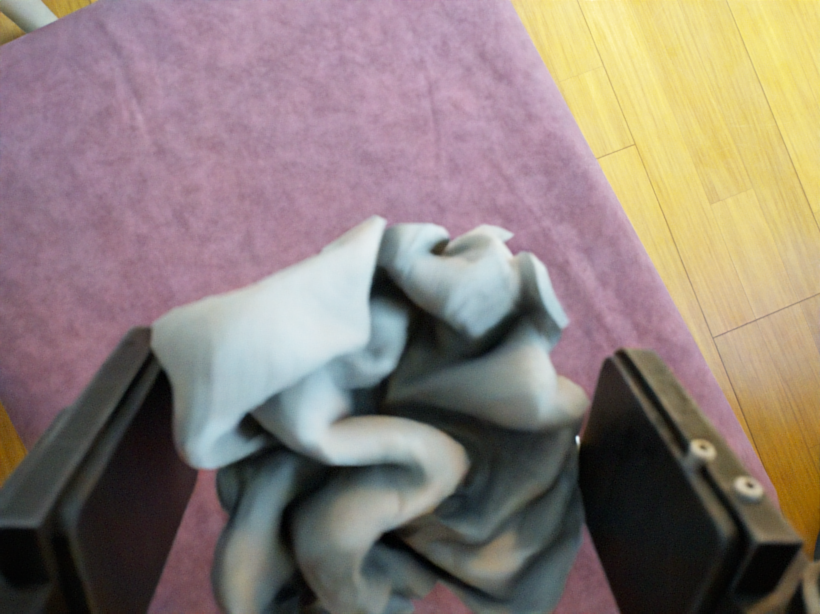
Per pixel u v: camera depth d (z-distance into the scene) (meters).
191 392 0.063
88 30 0.245
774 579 0.062
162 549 0.084
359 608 0.079
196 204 0.244
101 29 0.245
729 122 0.757
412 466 0.080
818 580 0.060
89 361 0.238
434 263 0.087
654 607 0.075
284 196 0.247
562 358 0.253
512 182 0.255
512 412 0.083
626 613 0.082
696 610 0.066
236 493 0.085
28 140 0.240
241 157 0.247
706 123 0.755
